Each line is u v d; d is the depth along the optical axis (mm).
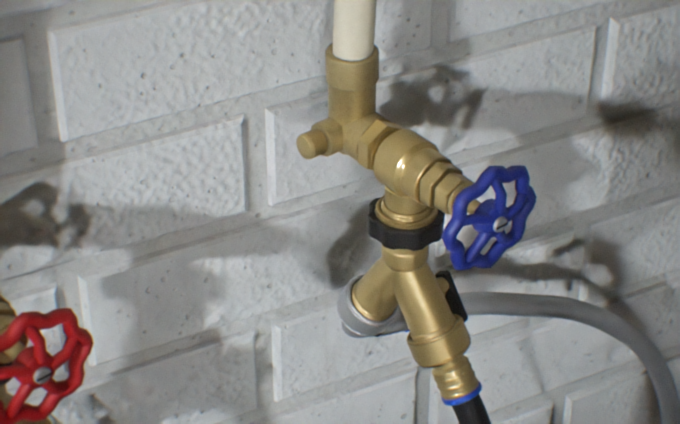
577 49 919
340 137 794
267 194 874
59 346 857
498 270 991
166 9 773
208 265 875
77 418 892
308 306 936
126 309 864
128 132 807
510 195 959
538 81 918
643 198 1026
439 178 754
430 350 815
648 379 1131
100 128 792
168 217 844
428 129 898
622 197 1009
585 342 1073
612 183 997
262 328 928
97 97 781
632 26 930
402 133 774
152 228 843
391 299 826
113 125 795
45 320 650
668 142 1001
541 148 950
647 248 1049
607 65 942
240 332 921
